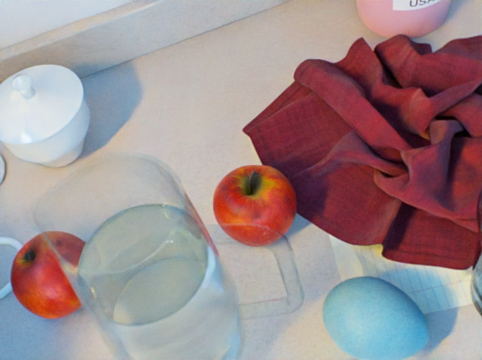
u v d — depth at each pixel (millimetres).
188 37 739
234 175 563
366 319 479
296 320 548
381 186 579
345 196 601
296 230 593
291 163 631
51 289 536
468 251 557
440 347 520
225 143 656
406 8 653
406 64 642
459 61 623
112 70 732
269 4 742
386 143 598
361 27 714
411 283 550
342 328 487
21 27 679
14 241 622
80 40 694
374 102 633
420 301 541
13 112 615
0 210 652
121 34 706
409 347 488
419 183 549
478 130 590
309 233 590
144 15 697
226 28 742
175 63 725
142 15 696
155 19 706
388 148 607
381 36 703
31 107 613
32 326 580
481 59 635
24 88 602
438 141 558
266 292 565
